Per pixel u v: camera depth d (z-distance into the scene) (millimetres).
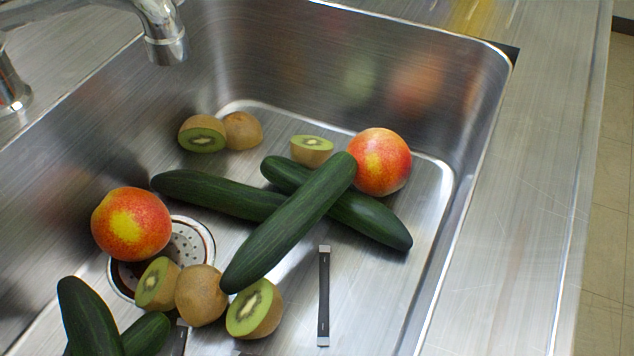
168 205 580
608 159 1531
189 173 562
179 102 602
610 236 1340
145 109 550
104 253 536
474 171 403
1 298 440
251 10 604
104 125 500
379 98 609
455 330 302
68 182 477
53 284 493
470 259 336
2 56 405
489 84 521
